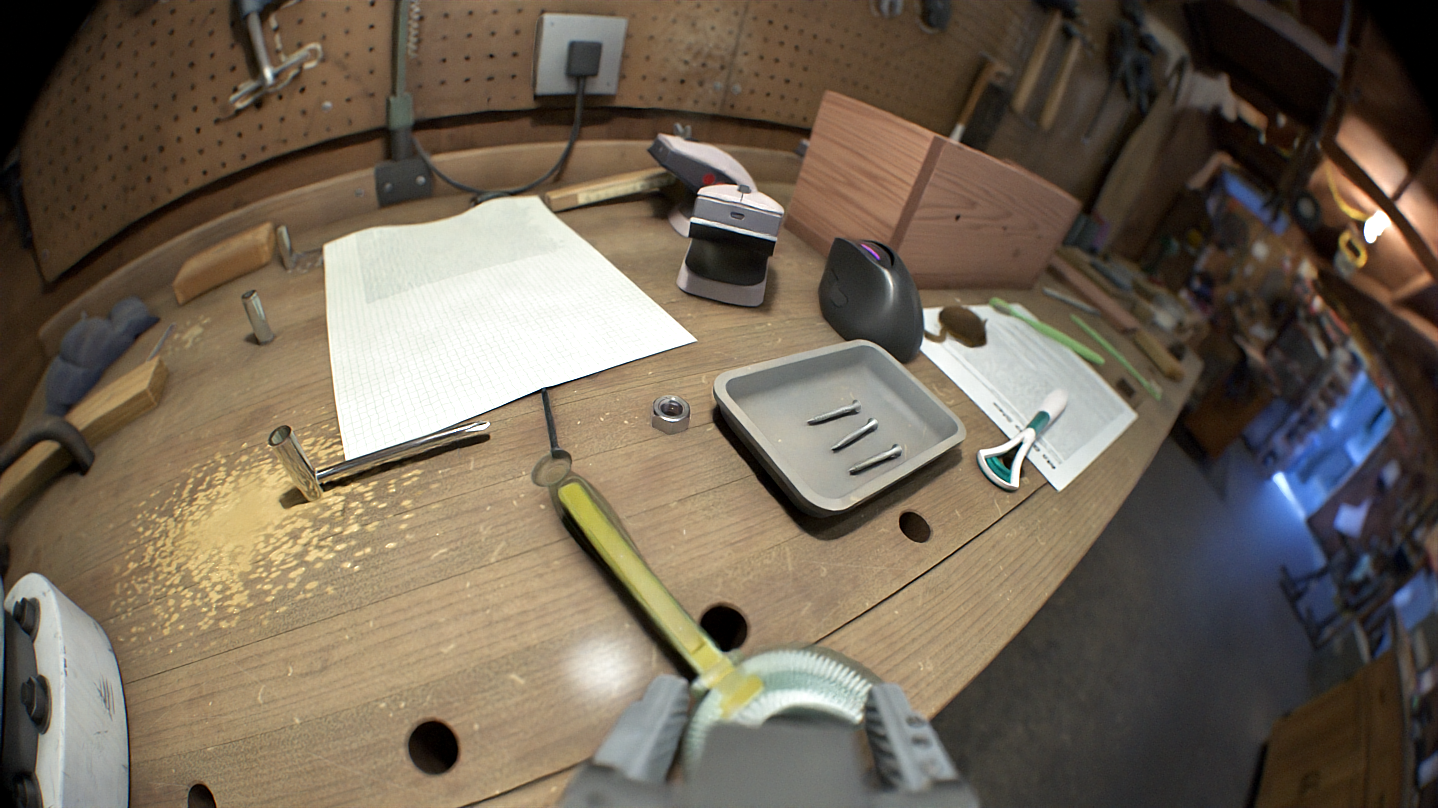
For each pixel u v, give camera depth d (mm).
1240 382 2162
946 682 182
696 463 231
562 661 157
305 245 297
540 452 214
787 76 492
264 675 114
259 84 174
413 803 110
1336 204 1140
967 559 229
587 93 407
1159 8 480
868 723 133
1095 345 532
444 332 252
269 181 279
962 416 313
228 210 262
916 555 224
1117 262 1445
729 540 207
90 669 53
